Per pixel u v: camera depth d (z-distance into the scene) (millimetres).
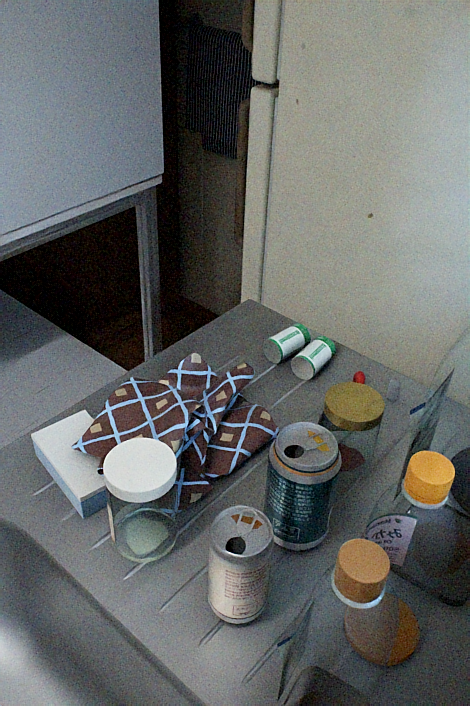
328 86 886
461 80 765
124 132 1264
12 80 1041
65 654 695
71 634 664
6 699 689
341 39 843
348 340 1068
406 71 804
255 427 746
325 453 588
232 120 1755
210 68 1724
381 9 791
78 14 1081
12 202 1136
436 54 771
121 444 601
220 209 2075
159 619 583
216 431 738
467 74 757
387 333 1006
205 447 698
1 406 1658
